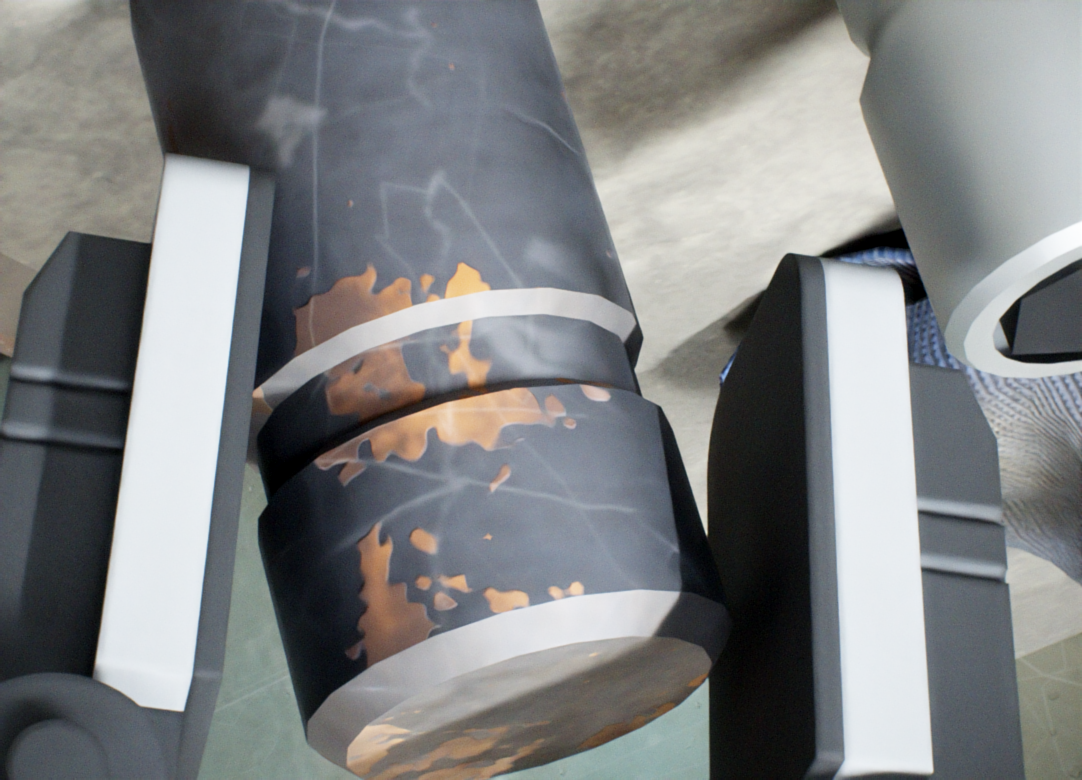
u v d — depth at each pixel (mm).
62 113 200
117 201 213
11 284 229
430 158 171
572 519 162
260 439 174
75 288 165
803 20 217
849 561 160
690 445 289
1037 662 439
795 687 159
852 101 231
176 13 181
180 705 150
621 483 165
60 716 143
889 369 169
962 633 164
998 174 175
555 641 160
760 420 176
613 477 165
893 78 183
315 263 169
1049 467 257
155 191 214
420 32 175
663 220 241
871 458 165
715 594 167
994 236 175
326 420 168
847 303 171
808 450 164
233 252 164
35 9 188
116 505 157
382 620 161
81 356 162
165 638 148
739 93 224
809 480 163
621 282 177
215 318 161
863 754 153
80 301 164
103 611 148
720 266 252
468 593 159
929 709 161
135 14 186
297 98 173
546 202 173
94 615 152
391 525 162
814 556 160
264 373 171
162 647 148
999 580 168
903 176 183
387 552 162
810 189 243
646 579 162
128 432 155
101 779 140
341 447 165
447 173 171
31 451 158
